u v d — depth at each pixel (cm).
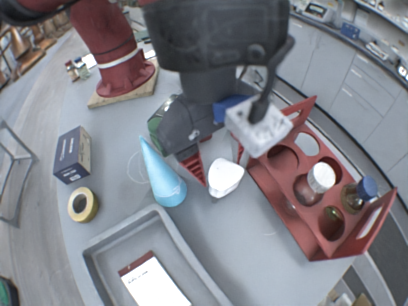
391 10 50.0
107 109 42.0
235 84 14.3
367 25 89.3
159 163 20.3
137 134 36.0
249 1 6.9
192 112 14.4
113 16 28.5
